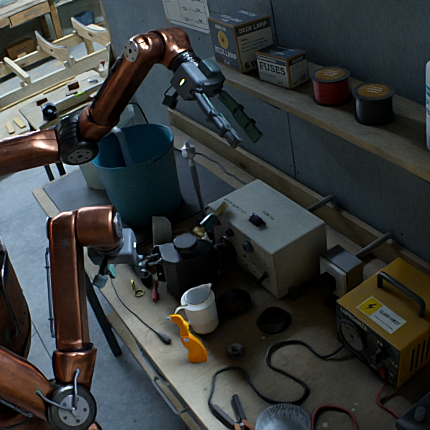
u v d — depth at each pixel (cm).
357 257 126.9
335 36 116.1
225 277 143.2
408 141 93.3
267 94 117.2
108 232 103.1
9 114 464.3
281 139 156.9
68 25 684.3
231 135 108.1
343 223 145.0
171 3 173.5
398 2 95.0
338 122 102.5
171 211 167.7
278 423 105.2
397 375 102.5
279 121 153.3
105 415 221.7
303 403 108.7
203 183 179.3
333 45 118.2
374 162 125.7
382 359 103.5
